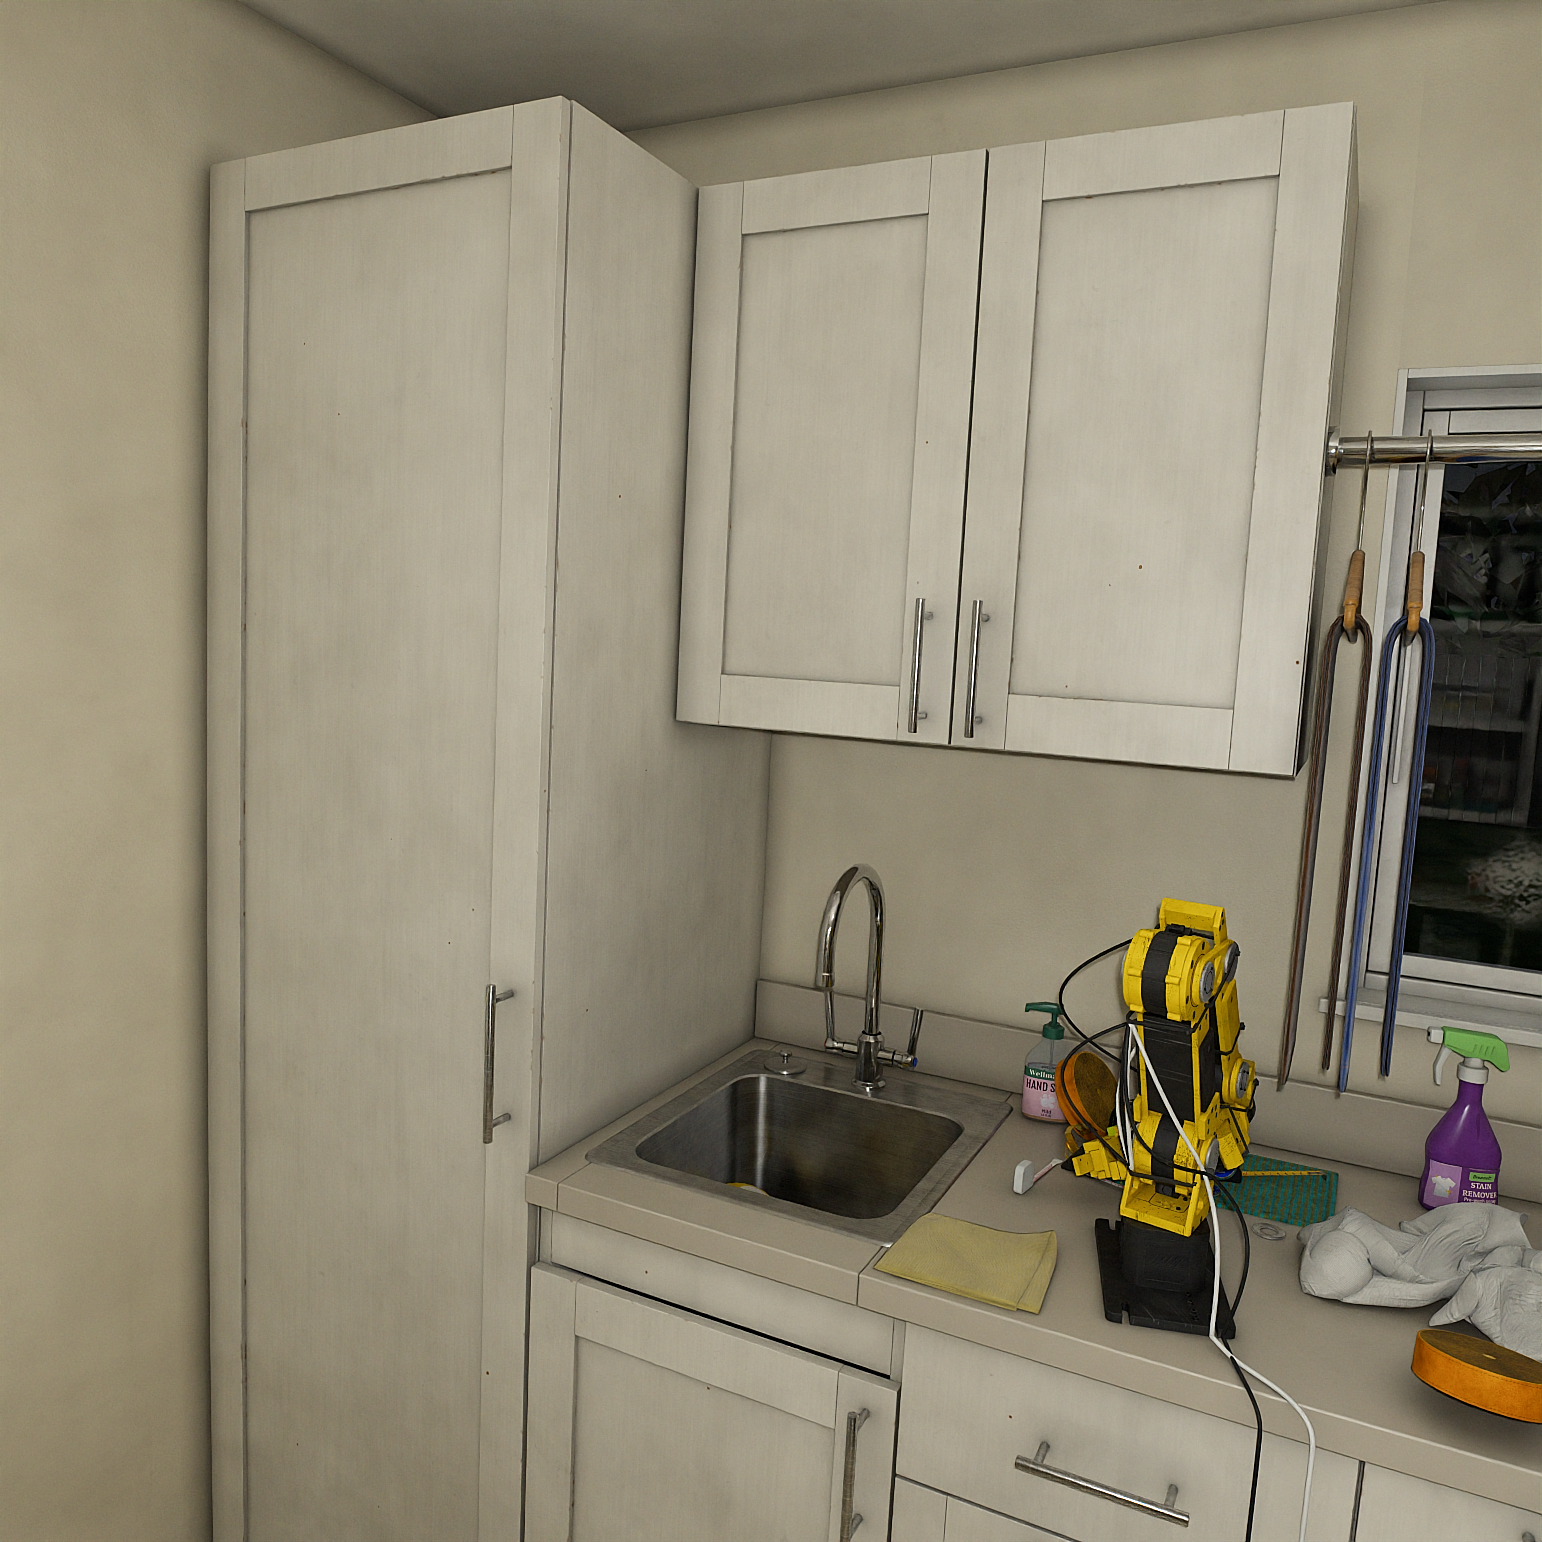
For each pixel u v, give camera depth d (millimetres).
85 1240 1620
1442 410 1622
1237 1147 1333
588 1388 1492
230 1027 1730
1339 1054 1643
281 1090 1702
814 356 1579
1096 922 1780
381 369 1522
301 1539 1758
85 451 1522
